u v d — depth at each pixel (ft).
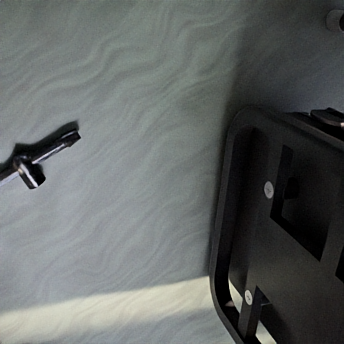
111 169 0.562
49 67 0.484
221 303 0.637
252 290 0.548
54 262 0.584
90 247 0.596
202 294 0.708
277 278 0.492
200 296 0.708
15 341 0.612
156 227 0.623
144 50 0.516
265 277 0.516
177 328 0.719
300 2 0.565
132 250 0.623
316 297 0.426
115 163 0.560
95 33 0.488
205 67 0.553
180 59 0.537
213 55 0.551
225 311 0.626
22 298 0.588
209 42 0.542
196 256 0.671
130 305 0.662
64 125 0.517
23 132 0.502
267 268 0.511
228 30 0.545
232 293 0.733
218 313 0.637
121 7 0.487
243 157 0.585
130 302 0.660
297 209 0.505
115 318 0.662
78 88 0.505
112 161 0.558
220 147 0.609
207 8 0.523
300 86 0.618
